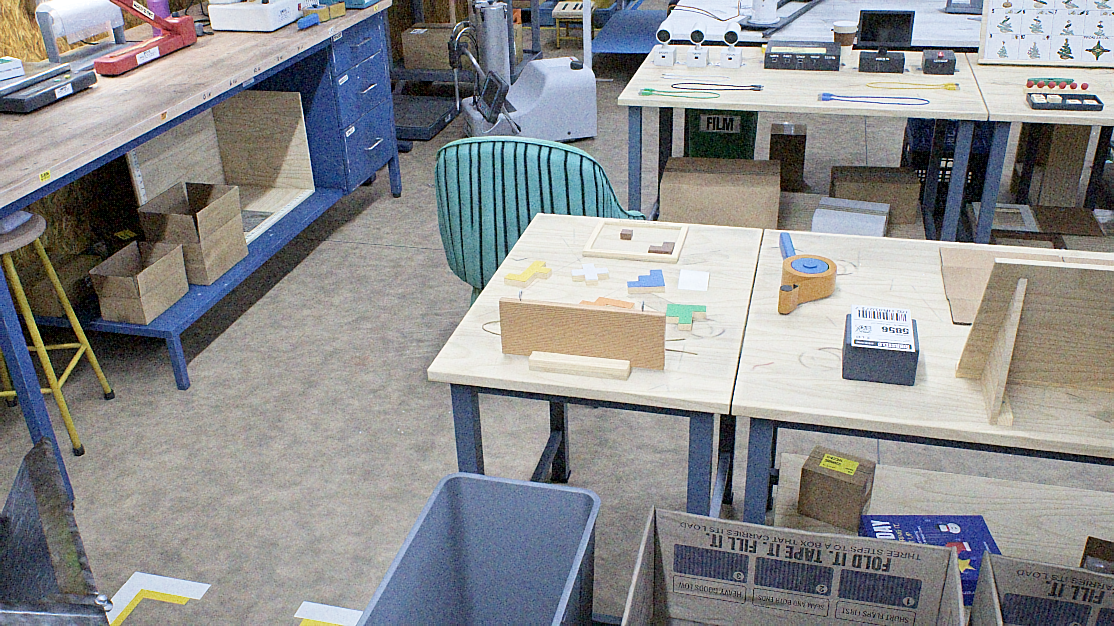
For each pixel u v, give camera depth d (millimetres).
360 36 4125
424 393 3168
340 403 3132
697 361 1818
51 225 3631
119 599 2401
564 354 1809
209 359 3402
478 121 5106
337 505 2689
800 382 1745
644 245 2259
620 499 2672
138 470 2858
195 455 2913
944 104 3137
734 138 4250
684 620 1912
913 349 1683
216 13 3731
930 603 1741
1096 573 1625
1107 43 3433
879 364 1717
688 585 1862
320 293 3817
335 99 3998
